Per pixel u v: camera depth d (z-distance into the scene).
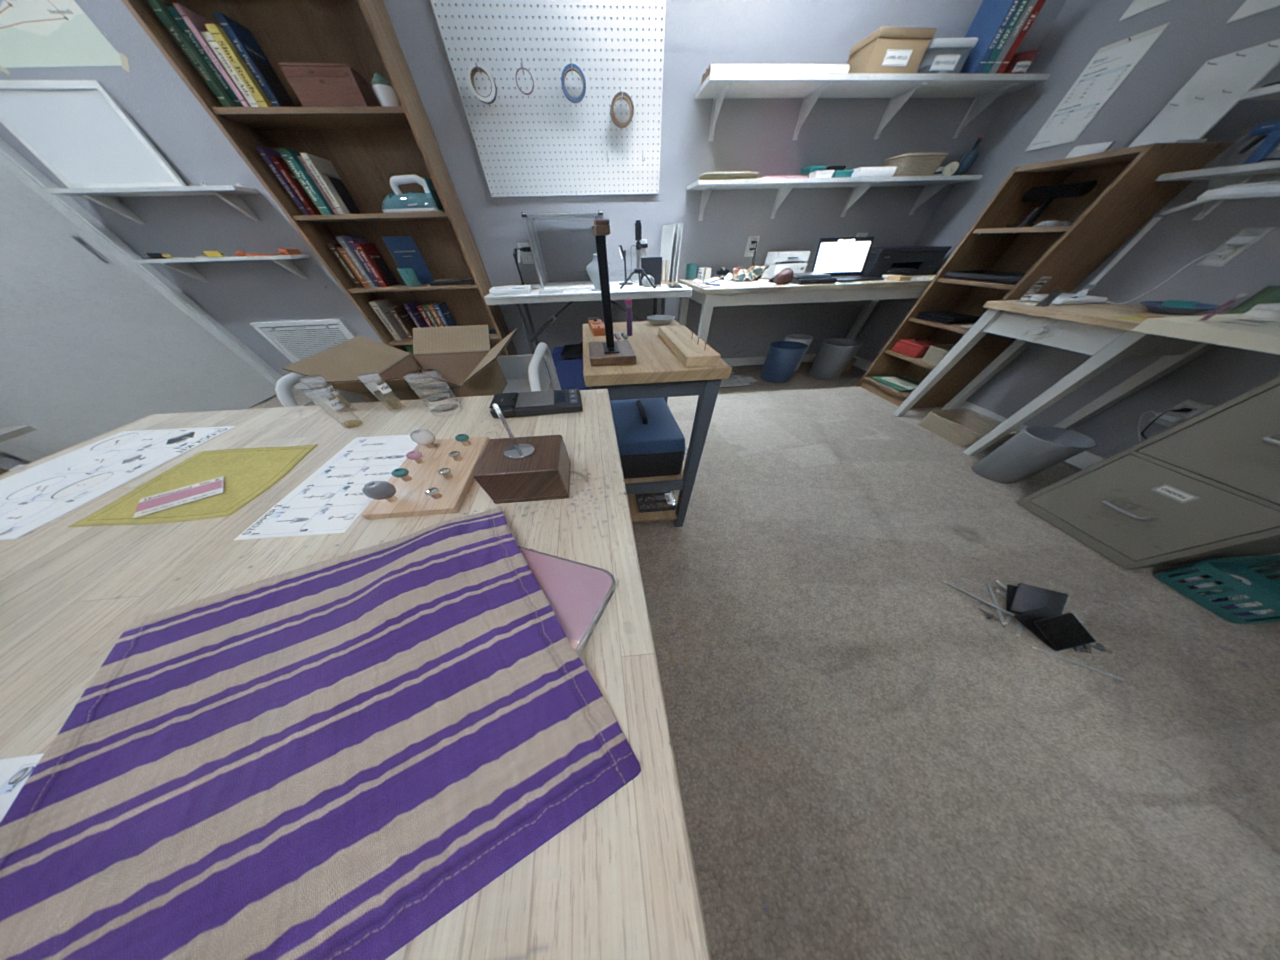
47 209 1.385
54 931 0.105
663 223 1.703
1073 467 1.361
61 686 0.166
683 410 1.903
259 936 0.103
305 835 0.121
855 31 1.238
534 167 1.462
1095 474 0.983
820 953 0.454
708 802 0.579
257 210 1.511
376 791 0.130
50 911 0.108
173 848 0.119
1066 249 1.164
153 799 0.129
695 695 0.715
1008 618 0.835
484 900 0.109
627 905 0.107
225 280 1.736
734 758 0.627
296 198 1.372
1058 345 1.128
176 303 1.762
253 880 0.112
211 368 1.892
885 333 2.177
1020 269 1.439
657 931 0.103
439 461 0.315
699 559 1.017
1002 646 0.783
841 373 2.346
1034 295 1.247
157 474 0.324
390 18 1.123
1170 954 0.447
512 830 0.121
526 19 1.139
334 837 0.120
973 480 1.306
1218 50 0.957
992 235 1.420
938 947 0.456
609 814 0.124
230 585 0.214
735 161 1.522
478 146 1.393
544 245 1.737
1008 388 1.560
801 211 1.716
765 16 1.191
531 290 1.655
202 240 1.585
